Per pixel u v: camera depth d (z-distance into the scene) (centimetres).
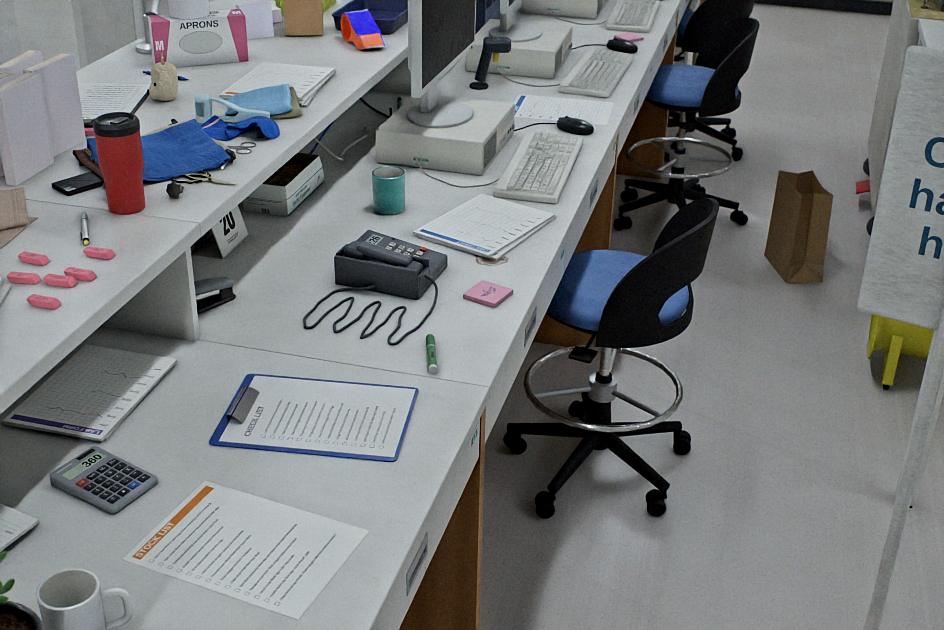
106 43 552.3
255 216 277.1
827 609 278.2
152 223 212.7
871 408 355.8
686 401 357.5
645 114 503.1
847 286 427.4
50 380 209.7
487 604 278.0
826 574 289.2
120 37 563.3
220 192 225.8
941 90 153.9
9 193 223.1
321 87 283.6
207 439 196.8
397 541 174.6
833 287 426.5
